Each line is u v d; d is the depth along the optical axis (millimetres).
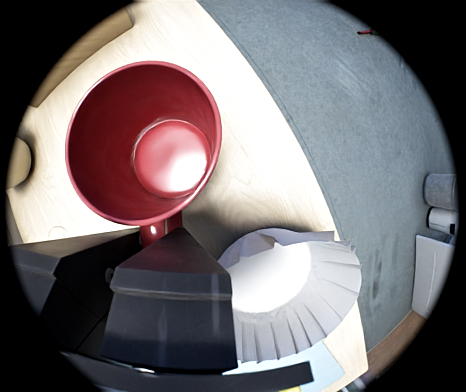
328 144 956
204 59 155
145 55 145
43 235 155
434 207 1153
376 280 1177
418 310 1263
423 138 1079
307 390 257
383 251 1140
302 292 199
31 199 146
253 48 823
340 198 1012
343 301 153
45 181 147
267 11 783
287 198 186
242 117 169
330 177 984
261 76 856
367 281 1158
